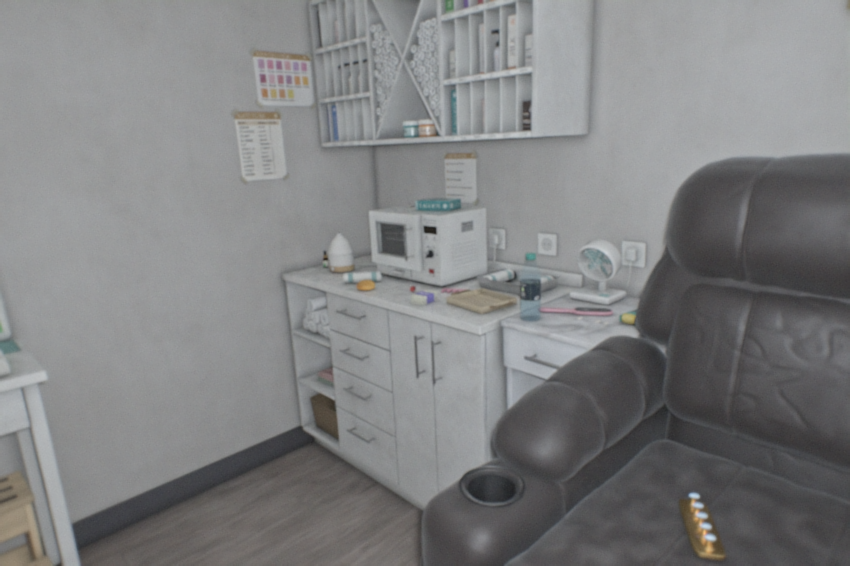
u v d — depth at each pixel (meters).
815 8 1.437
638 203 1.868
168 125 2.138
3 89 1.795
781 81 1.517
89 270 2.033
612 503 0.980
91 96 1.956
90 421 2.116
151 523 2.282
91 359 2.083
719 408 1.073
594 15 1.848
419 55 2.049
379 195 2.856
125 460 2.225
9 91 1.806
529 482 0.991
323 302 2.541
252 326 2.509
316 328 2.537
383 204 2.848
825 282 0.944
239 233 2.398
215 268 2.350
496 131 1.923
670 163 1.767
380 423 2.239
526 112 1.778
